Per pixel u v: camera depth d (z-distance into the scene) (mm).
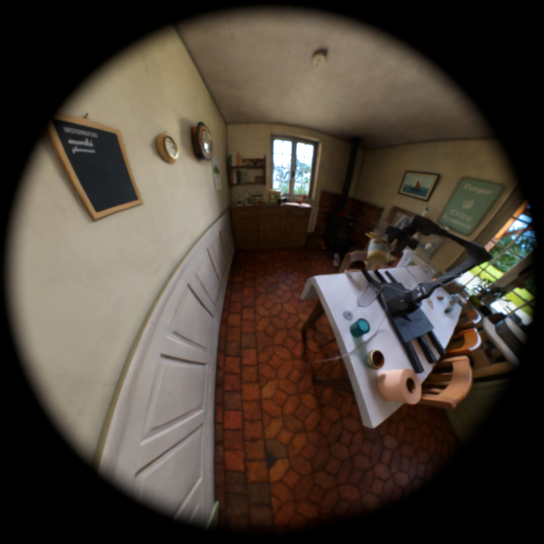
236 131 1031
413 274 631
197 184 678
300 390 627
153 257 363
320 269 1830
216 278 1174
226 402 531
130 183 180
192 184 610
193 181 613
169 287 434
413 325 277
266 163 1501
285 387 656
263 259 2009
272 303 1338
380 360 224
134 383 133
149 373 204
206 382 540
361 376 222
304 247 2381
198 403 371
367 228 1788
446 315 267
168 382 267
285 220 1901
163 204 384
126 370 131
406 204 879
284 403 552
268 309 1275
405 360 207
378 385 178
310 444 280
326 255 2173
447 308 278
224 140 1031
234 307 1276
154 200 321
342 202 1852
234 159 1274
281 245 2257
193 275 722
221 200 1339
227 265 1647
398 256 675
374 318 384
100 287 130
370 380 203
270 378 719
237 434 345
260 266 1858
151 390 181
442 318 266
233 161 1295
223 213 1469
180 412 233
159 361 278
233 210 1651
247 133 1081
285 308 1285
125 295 213
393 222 1187
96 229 112
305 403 538
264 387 657
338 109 493
